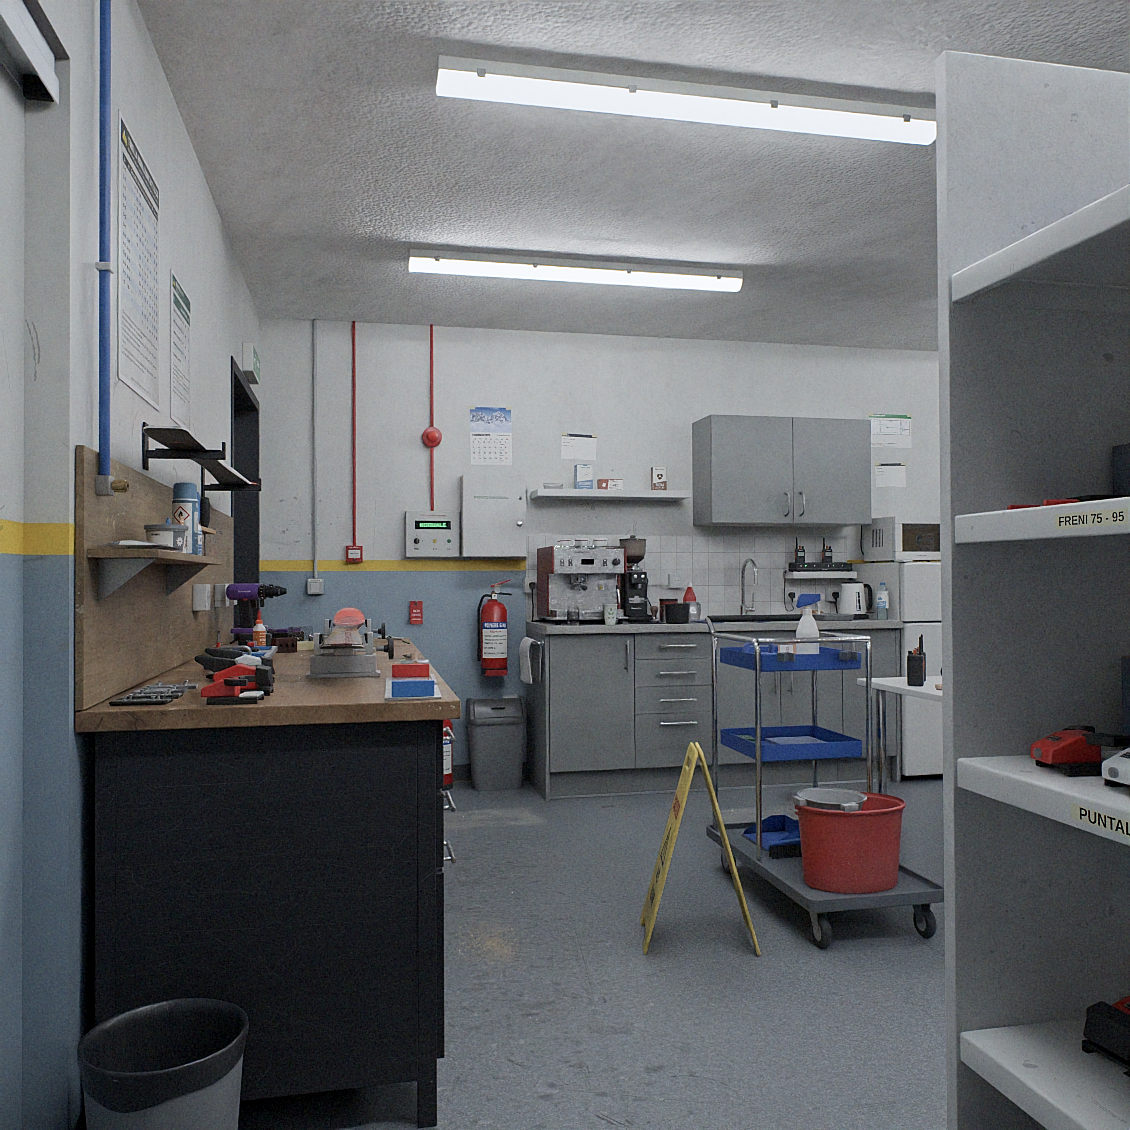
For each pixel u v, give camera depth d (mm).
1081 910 1360
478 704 5173
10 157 1723
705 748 5062
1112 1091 1159
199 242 3268
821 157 3245
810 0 2362
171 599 2681
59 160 1808
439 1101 2084
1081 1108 1123
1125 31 2503
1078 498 1248
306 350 5226
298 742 1942
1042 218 1364
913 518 5480
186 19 2429
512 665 5439
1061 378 1366
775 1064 2236
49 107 1806
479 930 3099
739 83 2757
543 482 5493
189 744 1898
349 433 5268
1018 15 2430
